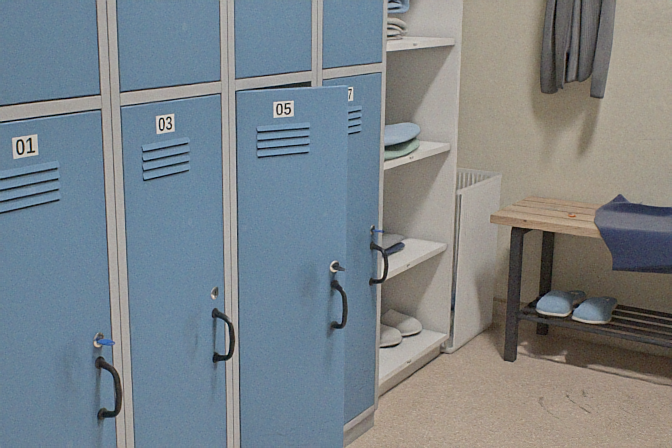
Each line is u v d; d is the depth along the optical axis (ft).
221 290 6.024
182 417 5.861
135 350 5.417
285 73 6.355
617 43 9.491
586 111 9.786
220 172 5.856
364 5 7.034
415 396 8.764
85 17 4.773
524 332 10.444
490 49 10.198
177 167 5.509
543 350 9.925
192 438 5.974
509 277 9.433
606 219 9.142
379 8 7.226
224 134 5.839
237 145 5.962
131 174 5.200
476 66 10.319
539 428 8.147
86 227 4.969
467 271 9.817
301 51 6.422
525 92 10.087
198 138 5.636
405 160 8.434
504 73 10.168
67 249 4.878
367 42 7.142
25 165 4.578
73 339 4.997
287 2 6.212
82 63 4.797
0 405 4.644
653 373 9.354
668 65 9.278
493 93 10.277
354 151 7.194
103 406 5.256
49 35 4.596
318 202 6.390
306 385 6.645
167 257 5.543
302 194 6.306
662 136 9.438
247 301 6.234
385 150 8.307
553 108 9.962
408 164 9.485
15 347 4.675
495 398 8.739
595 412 8.470
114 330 5.250
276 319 6.391
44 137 4.654
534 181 10.227
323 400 6.757
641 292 9.853
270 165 6.123
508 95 10.192
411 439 7.922
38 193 4.667
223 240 5.982
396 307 9.884
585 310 9.232
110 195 5.086
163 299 5.563
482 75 10.303
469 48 10.321
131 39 5.063
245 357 6.313
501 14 10.059
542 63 9.612
